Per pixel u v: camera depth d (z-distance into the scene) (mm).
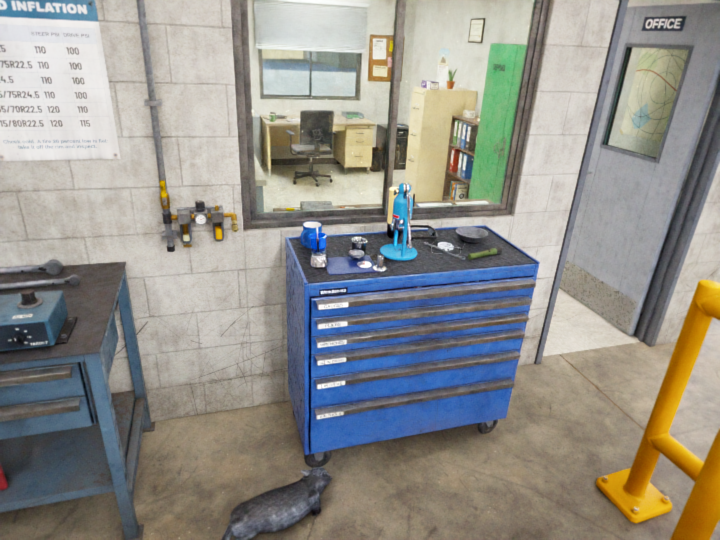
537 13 2240
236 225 2117
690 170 3001
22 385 1556
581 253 3854
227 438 2452
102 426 1693
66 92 1828
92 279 1978
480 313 2095
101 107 1879
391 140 2296
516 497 2212
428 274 1959
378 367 2061
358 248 2069
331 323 1863
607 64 2399
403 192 1987
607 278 3631
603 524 2107
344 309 1894
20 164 1886
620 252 3497
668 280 3209
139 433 2186
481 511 2137
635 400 2865
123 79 1865
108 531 1973
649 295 3360
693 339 1851
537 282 2871
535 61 2326
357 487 2221
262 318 2459
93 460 2014
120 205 2050
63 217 2007
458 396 2266
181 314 2329
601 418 2712
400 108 7738
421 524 2067
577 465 2398
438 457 2404
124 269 2133
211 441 2429
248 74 2038
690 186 2994
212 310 2365
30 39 1732
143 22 1760
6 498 1835
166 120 1965
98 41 1790
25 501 1836
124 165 1990
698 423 2711
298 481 2042
